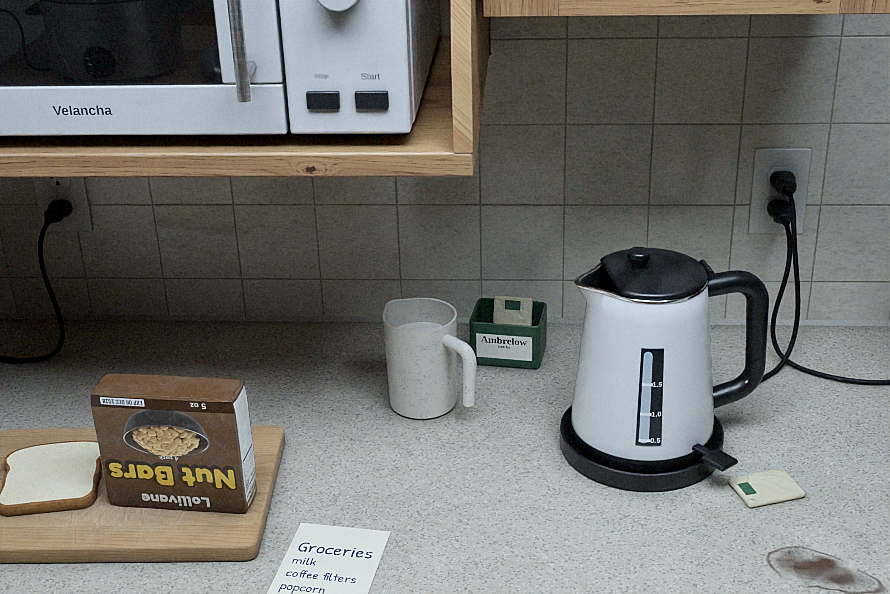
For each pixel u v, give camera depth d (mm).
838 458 1317
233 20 1008
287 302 1634
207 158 1104
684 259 1265
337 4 1018
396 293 1616
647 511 1242
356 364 1531
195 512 1228
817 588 1129
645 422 1249
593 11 1107
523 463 1325
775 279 1570
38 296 1655
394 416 1418
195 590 1150
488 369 1511
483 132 1505
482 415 1415
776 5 1093
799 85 1452
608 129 1493
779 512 1234
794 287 1573
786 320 1595
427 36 1243
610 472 1272
